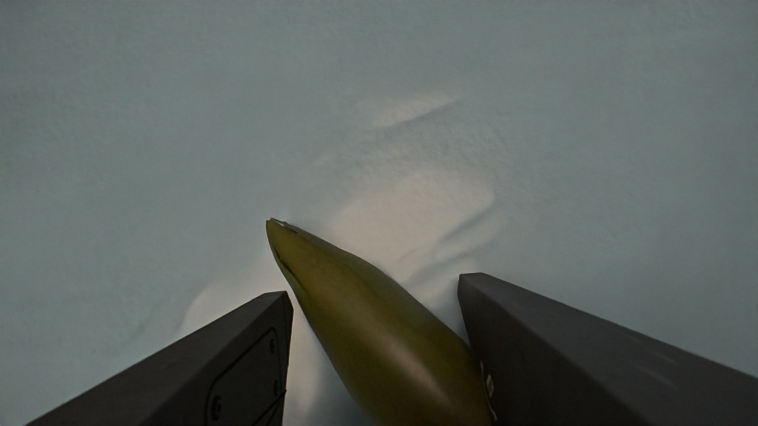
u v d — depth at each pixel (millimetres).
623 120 133
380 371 97
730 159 129
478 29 140
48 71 148
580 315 66
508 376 75
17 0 152
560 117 134
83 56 147
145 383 54
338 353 103
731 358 121
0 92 148
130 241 137
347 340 101
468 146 135
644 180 130
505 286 92
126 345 133
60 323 135
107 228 138
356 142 137
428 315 107
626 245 127
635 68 135
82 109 145
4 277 138
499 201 132
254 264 134
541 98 135
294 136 139
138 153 141
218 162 139
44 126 145
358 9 143
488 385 91
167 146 141
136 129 142
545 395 57
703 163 129
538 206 131
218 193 138
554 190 131
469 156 134
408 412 93
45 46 149
